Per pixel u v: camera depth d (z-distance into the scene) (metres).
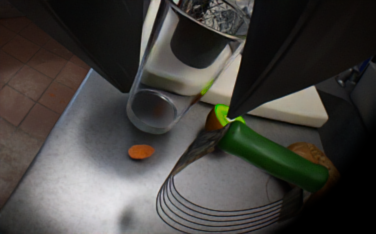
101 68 0.070
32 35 1.627
